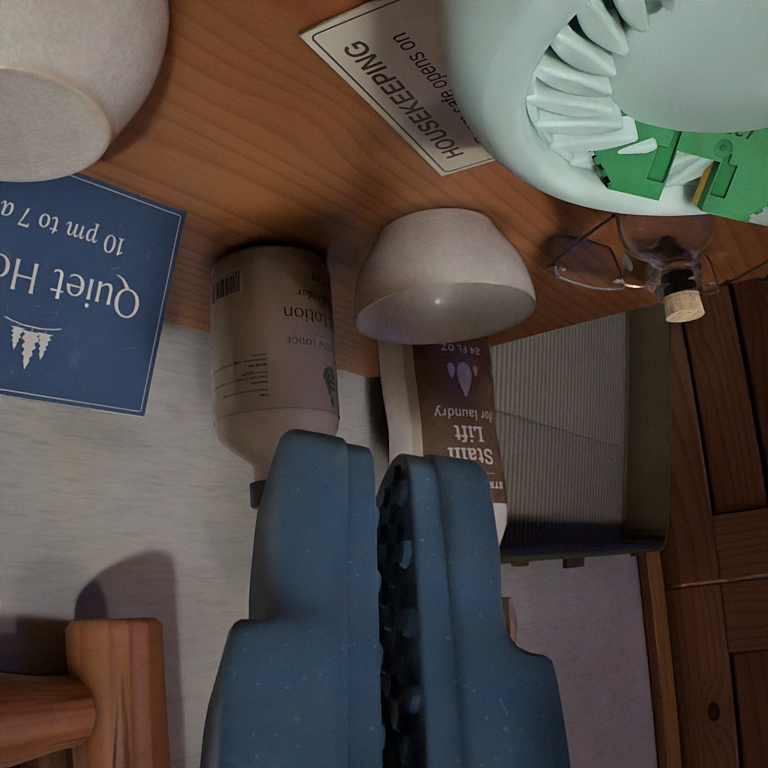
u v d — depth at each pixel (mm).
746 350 1385
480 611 79
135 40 225
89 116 226
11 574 435
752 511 1328
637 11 107
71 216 347
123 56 223
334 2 257
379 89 307
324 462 87
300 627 71
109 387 375
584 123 137
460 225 406
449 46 123
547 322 622
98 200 357
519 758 68
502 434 903
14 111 218
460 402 542
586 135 143
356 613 75
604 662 1129
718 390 1403
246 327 427
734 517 1344
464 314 482
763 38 112
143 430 540
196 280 484
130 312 379
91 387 368
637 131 145
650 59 122
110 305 370
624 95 134
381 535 95
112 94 227
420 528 85
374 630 74
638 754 1182
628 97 134
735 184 152
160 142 332
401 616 83
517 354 931
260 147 345
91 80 217
